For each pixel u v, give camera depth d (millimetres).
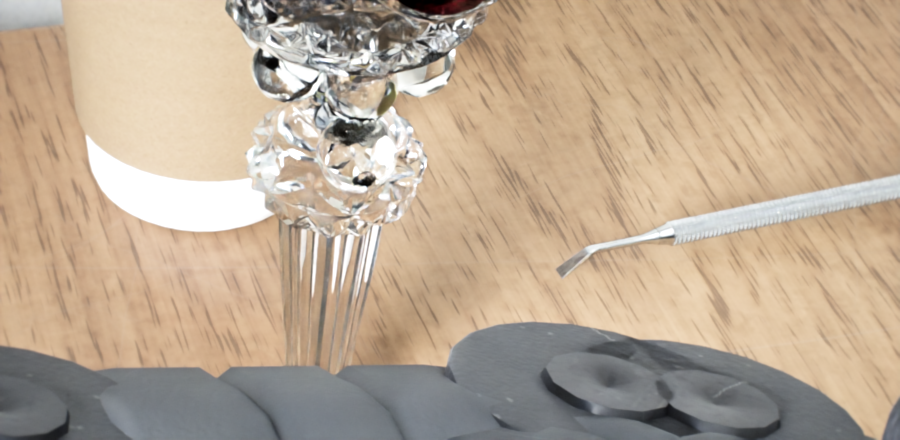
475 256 480
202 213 470
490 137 511
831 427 133
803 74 542
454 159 504
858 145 523
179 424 117
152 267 467
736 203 502
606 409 128
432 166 501
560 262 481
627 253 485
